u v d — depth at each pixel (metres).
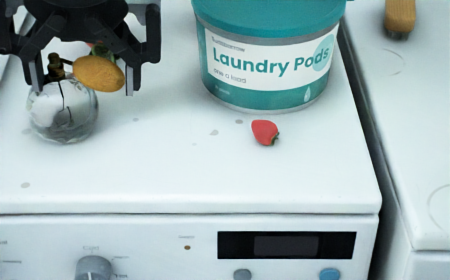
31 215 0.603
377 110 0.711
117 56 0.768
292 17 0.640
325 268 0.643
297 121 0.682
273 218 0.605
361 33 0.843
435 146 0.660
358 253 0.631
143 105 0.701
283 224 0.606
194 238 0.616
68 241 0.616
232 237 0.615
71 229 0.606
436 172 0.629
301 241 0.619
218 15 0.641
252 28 0.619
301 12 0.648
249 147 0.647
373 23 0.865
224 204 0.593
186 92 0.722
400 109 0.710
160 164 0.624
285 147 0.648
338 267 0.643
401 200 0.607
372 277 0.720
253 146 0.648
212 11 0.648
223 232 0.611
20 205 0.590
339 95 0.721
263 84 0.662
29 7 0.541
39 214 0.604
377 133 0.698
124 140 0.653
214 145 0.649
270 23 0.630
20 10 0.842
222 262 0.637
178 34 0.825
